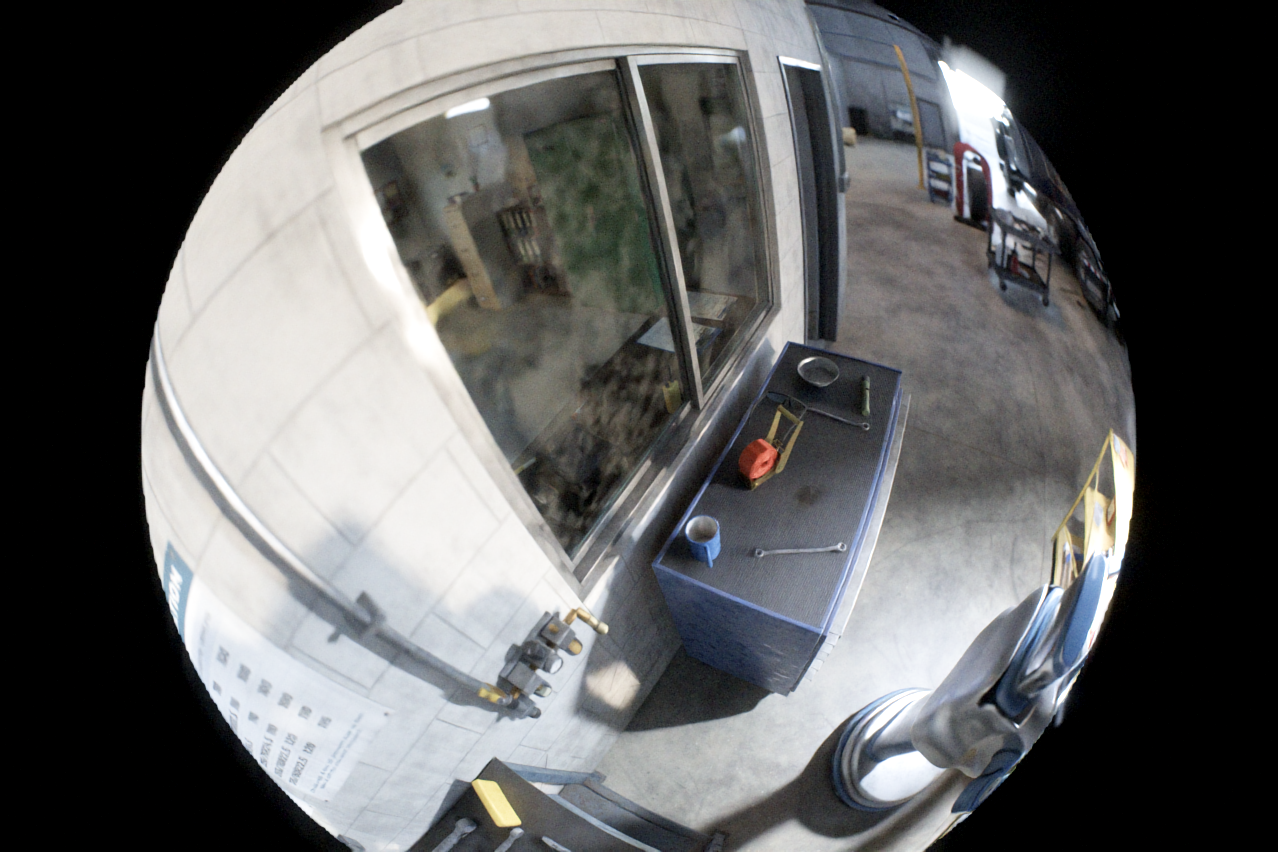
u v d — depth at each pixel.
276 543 0.355
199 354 0.249
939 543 1.883
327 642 0.477
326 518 0.465
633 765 1.531
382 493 0.539
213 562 0.296
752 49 0.994
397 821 0.589
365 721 0.538
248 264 0.280
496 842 0.687
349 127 0.325
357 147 0.380
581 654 1.139
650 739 1.610
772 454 1.182
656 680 1.782
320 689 0.456
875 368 1.437
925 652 1.537
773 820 1.200
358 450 0.492
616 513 1.214
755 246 1.595
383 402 0.510
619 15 0.540
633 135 0.829
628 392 1.752
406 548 0.593
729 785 1.383
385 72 0.296
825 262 2.696
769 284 1.666
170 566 0.197
